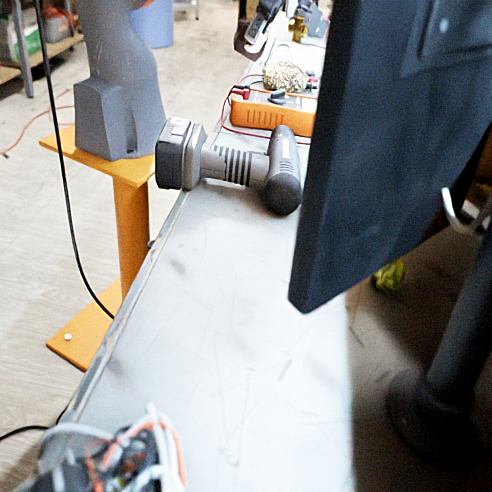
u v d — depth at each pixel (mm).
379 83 257
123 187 1221
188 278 502
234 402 385
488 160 763
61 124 2744
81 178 2287
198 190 652
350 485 339
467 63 317
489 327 318
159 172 625
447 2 258
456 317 336
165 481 279
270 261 541
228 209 621
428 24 257
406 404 389
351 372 423
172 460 291
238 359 421
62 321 1544
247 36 729
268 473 340
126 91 1057
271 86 1002
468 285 323
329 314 480
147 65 1069
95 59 1034
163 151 610
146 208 1289
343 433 373
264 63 1166
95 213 2061
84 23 990
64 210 2055
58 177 2272
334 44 238
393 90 270
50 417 1268
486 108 374
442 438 367
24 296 1617
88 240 1903
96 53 1021
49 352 1439
